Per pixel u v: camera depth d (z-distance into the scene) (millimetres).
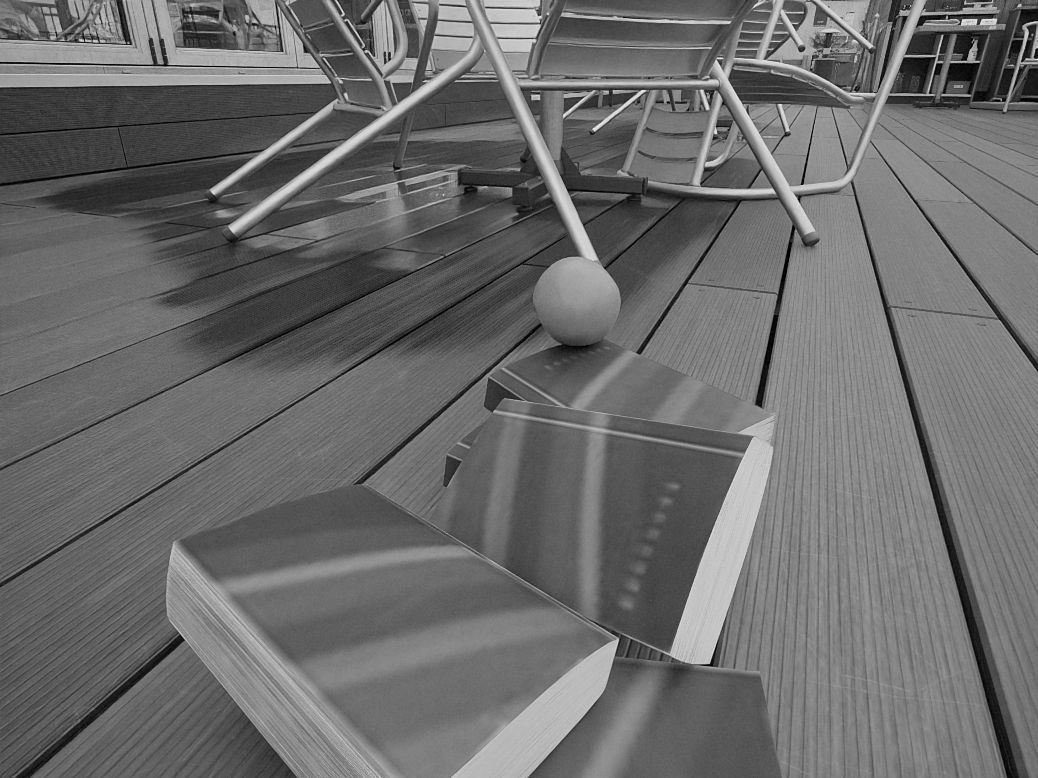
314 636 253
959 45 7695
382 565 296
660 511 310
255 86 2602
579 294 484
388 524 332
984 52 7266
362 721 219
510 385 481
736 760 254
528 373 490
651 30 1172
